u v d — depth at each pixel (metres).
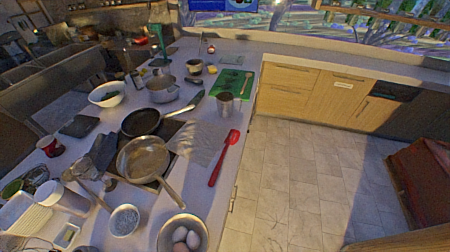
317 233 1.198
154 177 0.595
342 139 1.900
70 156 0.696
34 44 2.508
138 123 0.841
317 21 1.504
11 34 2.583
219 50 1.596
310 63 1.474
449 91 1.203
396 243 0.679
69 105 2.536
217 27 1.842
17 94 1.079
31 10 2.285
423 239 0.562
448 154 1.119
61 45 2.058
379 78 1.354
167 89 0.910
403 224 1.179
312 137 1.936
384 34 1.381
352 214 1.280
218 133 0.789
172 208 0.543
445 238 0.482
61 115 2.344
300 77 1.622
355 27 1.429
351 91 1.550
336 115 1.816
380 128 1.745
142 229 0.491
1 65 3.640
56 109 2.468
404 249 0.620
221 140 0.755
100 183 0.603
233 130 0.788
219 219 0.517
